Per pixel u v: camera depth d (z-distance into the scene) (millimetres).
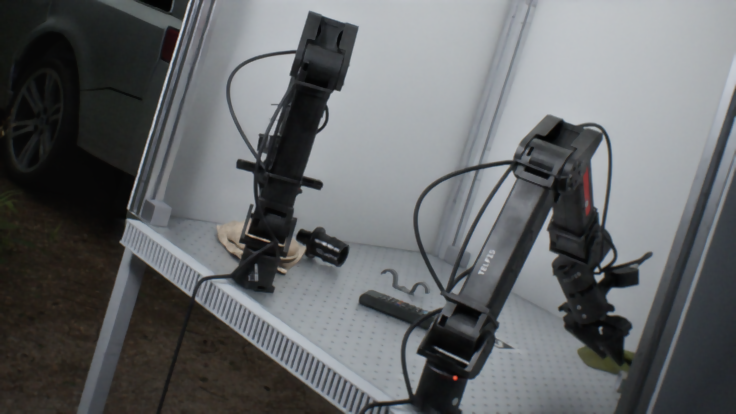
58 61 5656
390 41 2426
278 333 1722
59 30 5680
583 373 2001
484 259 1585
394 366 1701
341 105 2388
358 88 2405
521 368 1909
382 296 2008
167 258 1968
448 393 1527
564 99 2497
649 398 1271
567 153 1617
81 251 4941
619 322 1848
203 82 2176
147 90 5141
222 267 1953
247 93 2242
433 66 2516
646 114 2333
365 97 2422
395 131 2495
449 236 2618
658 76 2328
